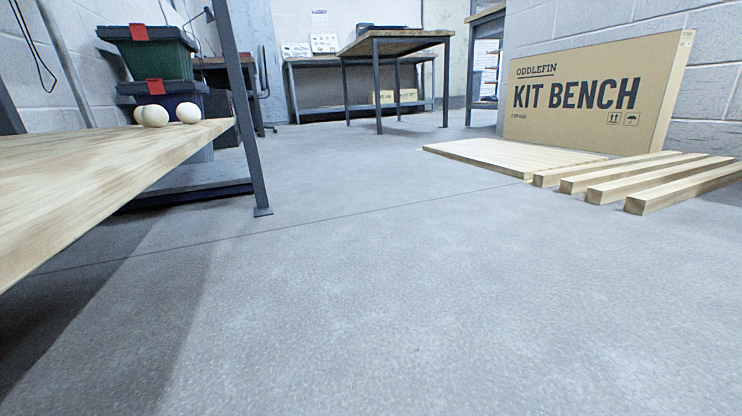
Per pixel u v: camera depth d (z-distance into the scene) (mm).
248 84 3441
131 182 192
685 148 1230
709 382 338
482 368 374
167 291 576
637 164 1046
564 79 1539
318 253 680
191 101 1485
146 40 1310
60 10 1108
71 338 471
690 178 870
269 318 486
